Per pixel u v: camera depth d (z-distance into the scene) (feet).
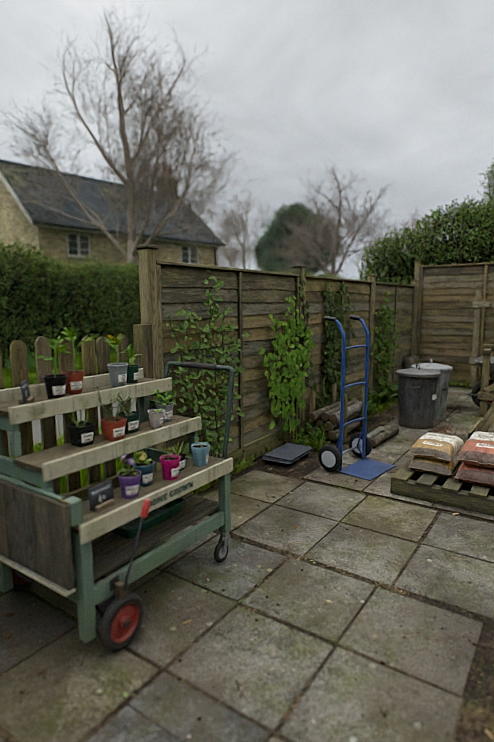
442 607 6.566
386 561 7.725
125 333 37.693
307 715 4.845
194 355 10.488
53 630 6.138
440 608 6.546
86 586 5.470
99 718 4.826
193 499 7.973
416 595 6.845
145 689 5.184
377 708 4.925
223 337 11.300
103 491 5.925
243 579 7.239
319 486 10.893
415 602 6.664
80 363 31.609
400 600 6.710
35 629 6.159
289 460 12.097
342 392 11.493
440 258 25.645
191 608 6.557
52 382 6.547
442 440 10.869
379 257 28.196
